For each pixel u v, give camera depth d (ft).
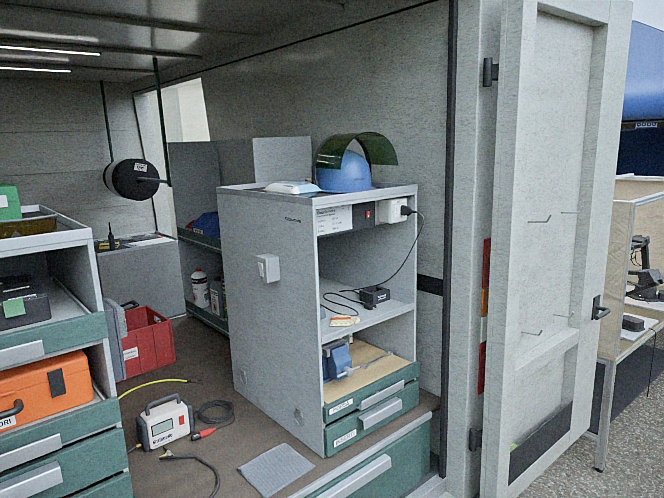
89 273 3.294
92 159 12.012
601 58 5.461
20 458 2.973
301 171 6.806
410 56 5.320
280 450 5.094
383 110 5.819
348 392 5.103
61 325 3.101
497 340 5.010
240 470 4.816
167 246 11.480
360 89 6.034
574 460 8.806
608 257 7.670
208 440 5.385
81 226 3.319
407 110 5.534
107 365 3.397
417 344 6.269
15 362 2.876
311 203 4.382
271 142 6.408
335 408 4.894
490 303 4.997
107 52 7.890
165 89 11.085
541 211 5.341
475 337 5.356
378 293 5.694
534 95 4.851
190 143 8.728
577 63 5.346
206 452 5.177
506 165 4.585
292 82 7.071
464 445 5.605
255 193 5.130
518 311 5.025
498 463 5.285
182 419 5.371
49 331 3.060
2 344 2.903
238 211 5.497
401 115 5.620
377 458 5.153
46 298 3.227
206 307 9.091
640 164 19.727
